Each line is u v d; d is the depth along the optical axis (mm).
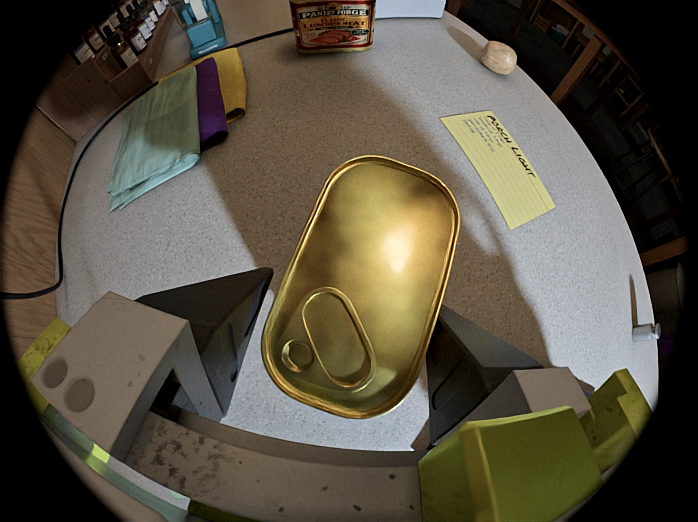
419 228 95
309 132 204
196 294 62
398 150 198
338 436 143
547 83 1344
